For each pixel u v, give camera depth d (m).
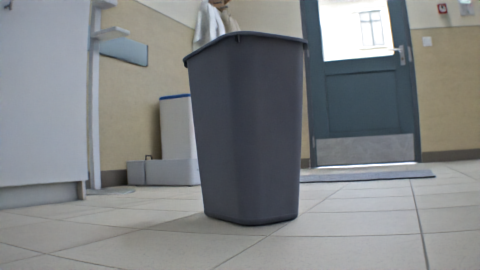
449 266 0.461
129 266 0.575
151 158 2.473
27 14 1.263
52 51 1.389
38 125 1.317
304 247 0.669
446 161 3.303
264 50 0.905
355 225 0.830
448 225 0.713
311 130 3.796
